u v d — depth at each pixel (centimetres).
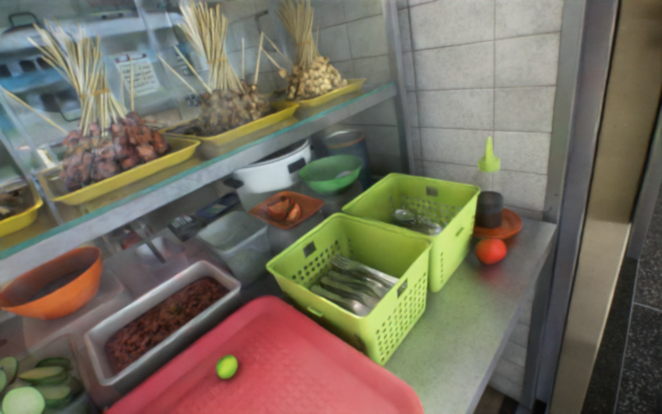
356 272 65.2
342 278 63.2
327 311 48.3
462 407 43.2
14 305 60.7
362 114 100.5
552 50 60.5
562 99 62.7
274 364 46.3
